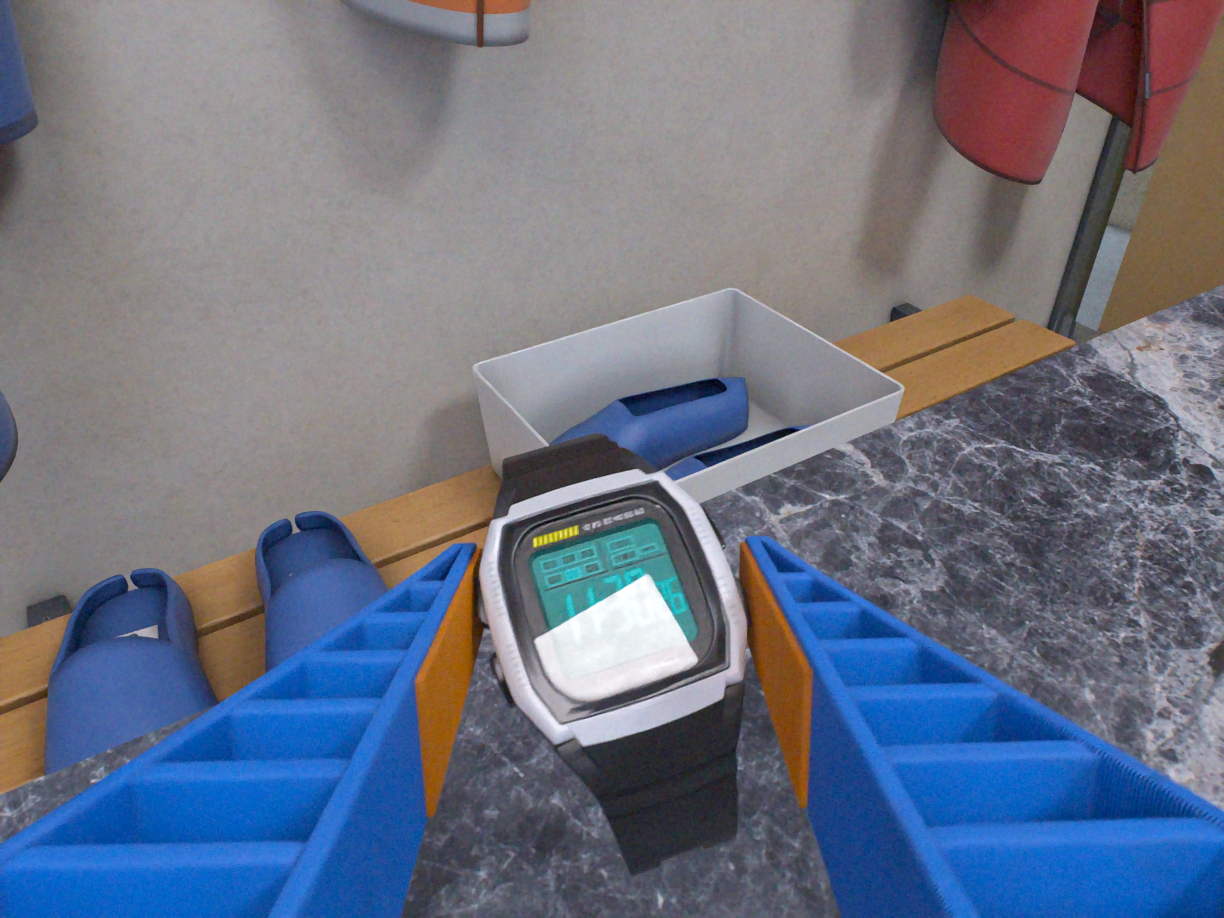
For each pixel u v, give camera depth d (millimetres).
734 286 1013
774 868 226
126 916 69
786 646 110
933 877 64
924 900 65
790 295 1072
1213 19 920
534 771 251
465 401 890
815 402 853
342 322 774
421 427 877
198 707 555
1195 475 360
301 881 65
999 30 862
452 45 704
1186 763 249
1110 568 316
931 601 304
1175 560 319
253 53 631
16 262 617
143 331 687
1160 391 415
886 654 105
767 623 123
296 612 594
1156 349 448
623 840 130
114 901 69
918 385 976
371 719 93
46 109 582
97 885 69
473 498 821
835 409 831
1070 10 820
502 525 138
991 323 1097
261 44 631
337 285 754
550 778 249
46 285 635
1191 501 346
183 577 739
